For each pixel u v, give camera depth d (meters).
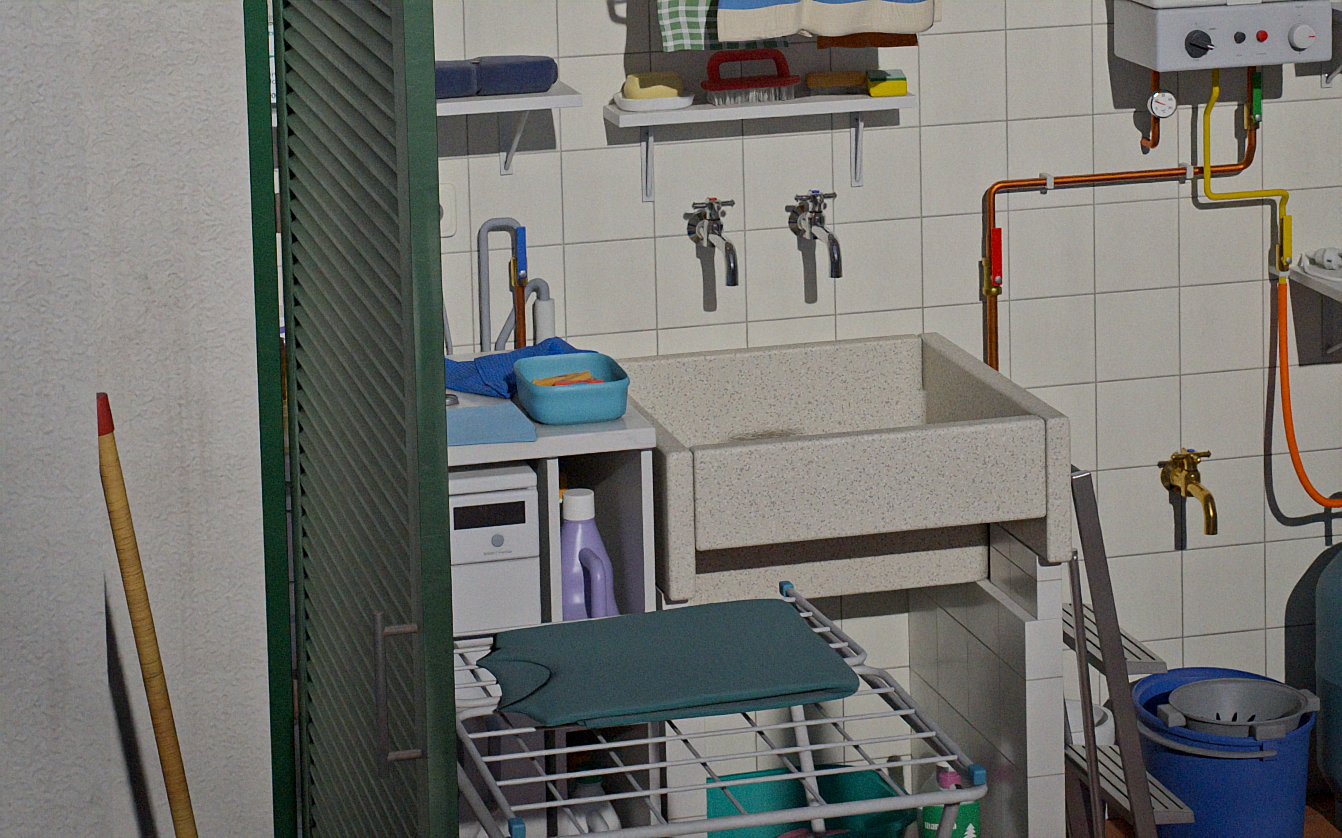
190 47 4.546
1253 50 5.983
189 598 4.629
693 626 4.220
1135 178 6.161
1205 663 6.341
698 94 5.981
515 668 4.150
